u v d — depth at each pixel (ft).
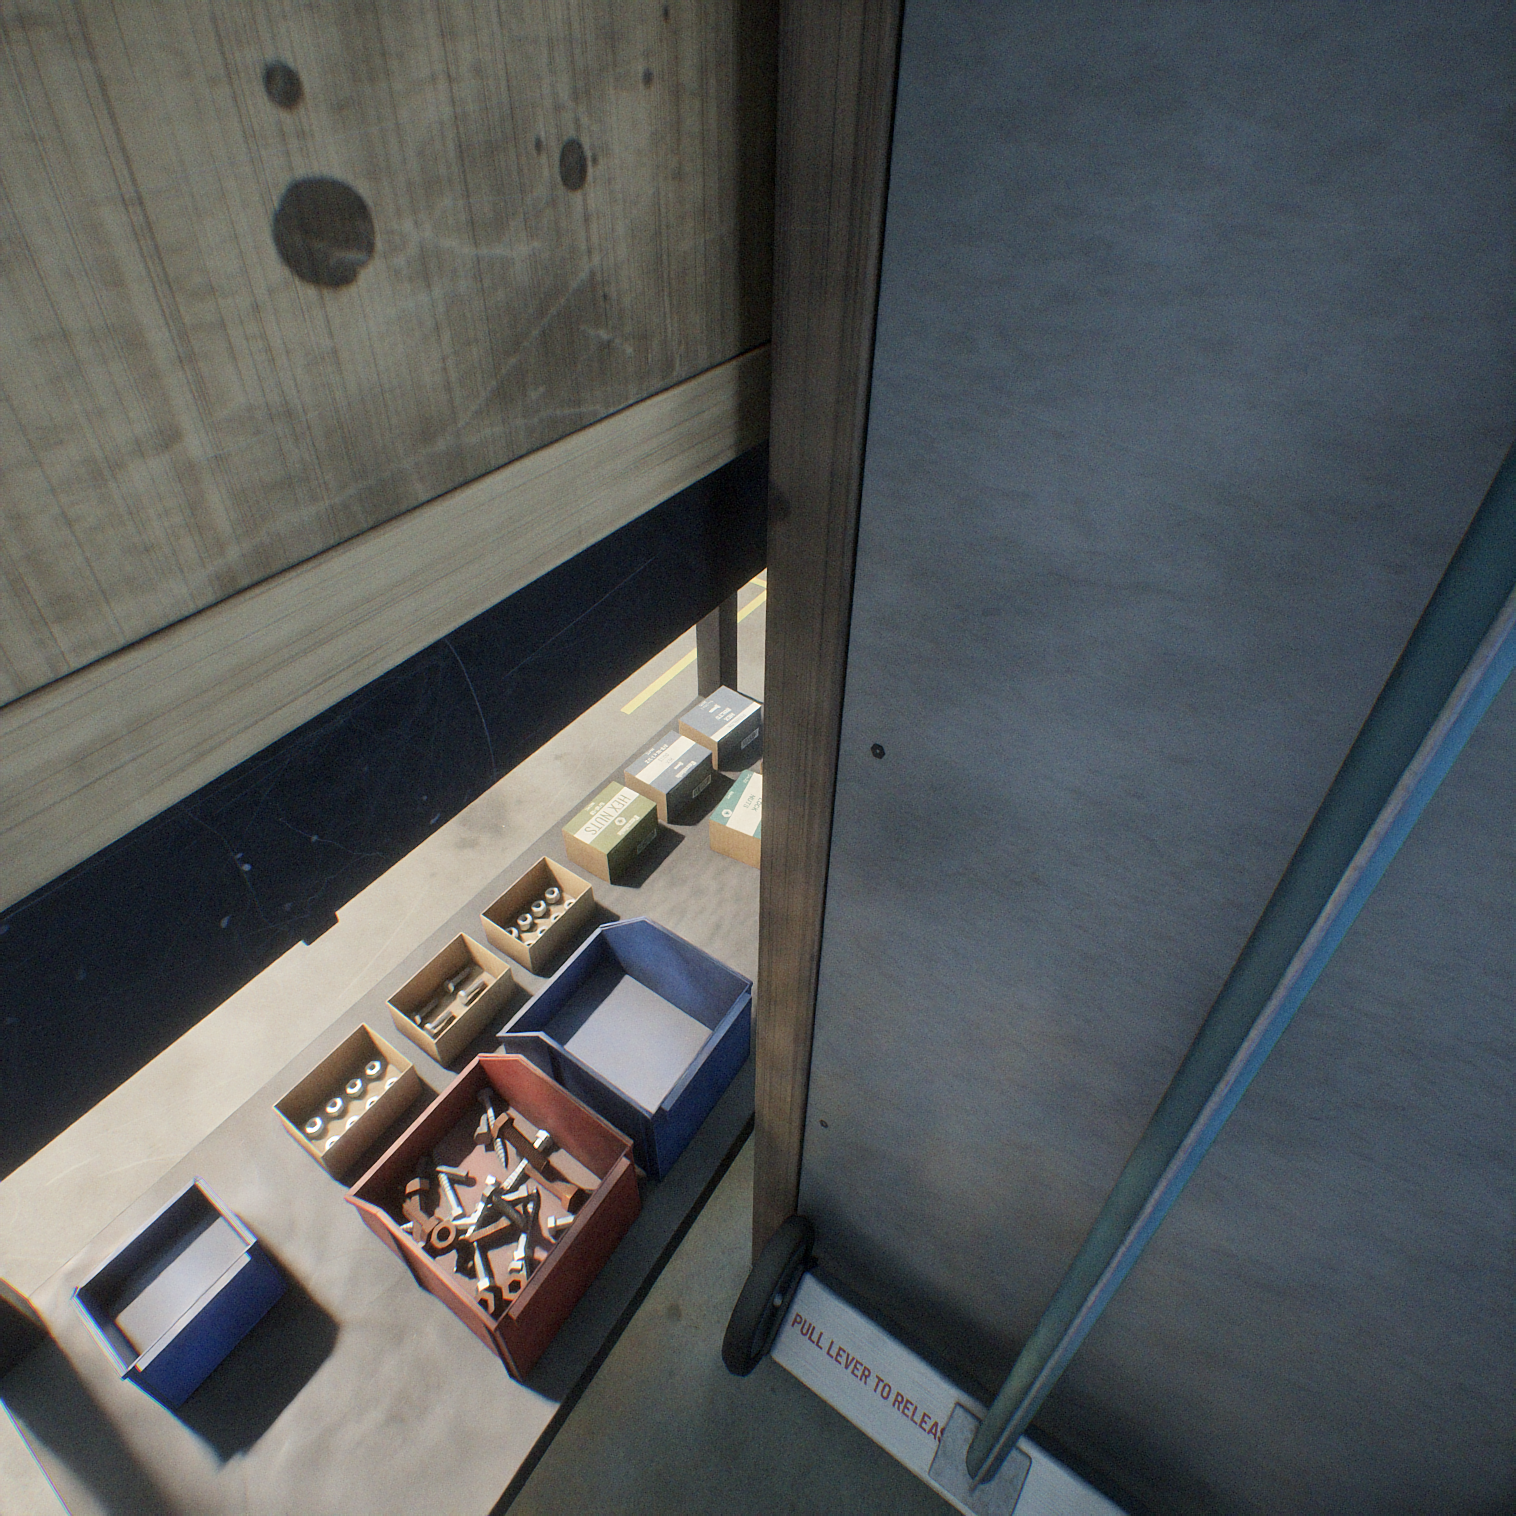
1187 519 0.927
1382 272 0.736
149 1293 2.132
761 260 1.137
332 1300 2.151
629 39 0.832
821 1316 2.154
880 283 0.995
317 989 4.046
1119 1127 1.467
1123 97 0.779
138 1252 2.157
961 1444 1.954
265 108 0.588
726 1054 2.475
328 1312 2.131
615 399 0.989
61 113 0.497
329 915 0.963
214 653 0.687
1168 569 0.965
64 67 0.490
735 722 3.665
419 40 0.661
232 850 0.831
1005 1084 1.589
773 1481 2.705
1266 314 0.798
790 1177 2.294
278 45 0.581
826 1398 2.094
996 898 1.370
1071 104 0.804
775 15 0.998
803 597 1.282
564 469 0.957
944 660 1.204
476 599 0.911
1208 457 0.886
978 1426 1.954
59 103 0.494
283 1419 1.965
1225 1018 0.950
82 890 0.720
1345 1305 1.366
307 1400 1.993
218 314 0.607
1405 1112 1.130
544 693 1.156
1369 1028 1.100
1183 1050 1.300
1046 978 1.393
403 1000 2.709
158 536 0.622
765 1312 2.173
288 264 0.636
